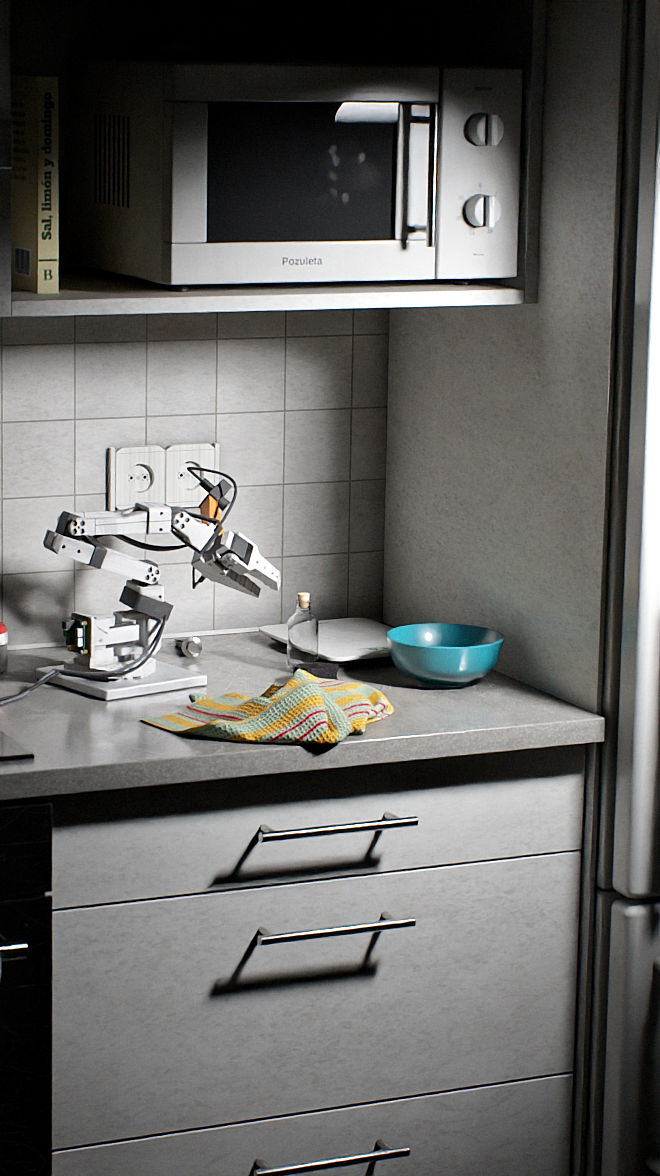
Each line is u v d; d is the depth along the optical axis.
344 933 3.423
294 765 3.360
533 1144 3.643
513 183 3.575
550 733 3.498
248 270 3.448
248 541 3.690
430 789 3.488
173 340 3.864
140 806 3.331
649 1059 3.574
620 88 3.406
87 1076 3.364
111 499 3.857
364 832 3.461
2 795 3.213
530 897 3.575
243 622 3.981
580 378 3.530
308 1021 3.475
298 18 3.845
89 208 3.638
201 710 3.482
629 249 3.432
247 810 3.390
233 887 3.400
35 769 3.232
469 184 3.550
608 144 3.436
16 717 3.471
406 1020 3.532
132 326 3.836
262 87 3.414
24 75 3.483
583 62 3.476
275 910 3.429
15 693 3.595
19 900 3.245
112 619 3.624
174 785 3.344
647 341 3.403
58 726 3.431
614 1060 3.579
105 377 3.832
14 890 3.240
